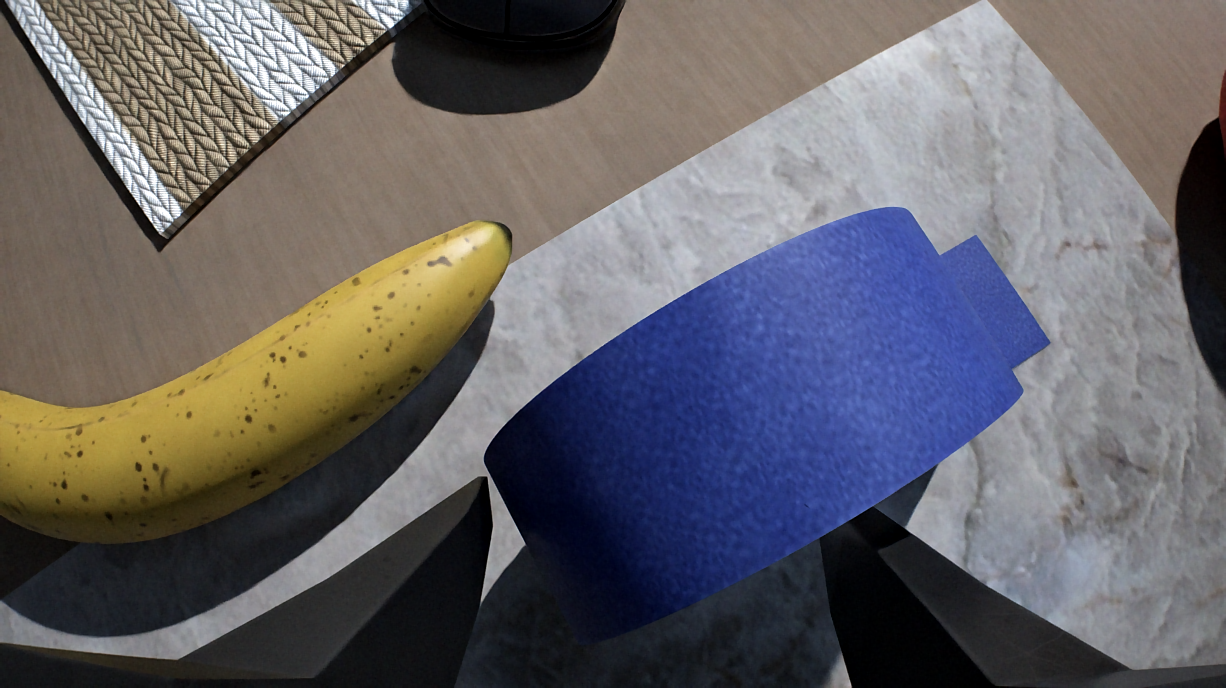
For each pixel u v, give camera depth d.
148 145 0.202
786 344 0.094
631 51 0.205
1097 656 0.069
